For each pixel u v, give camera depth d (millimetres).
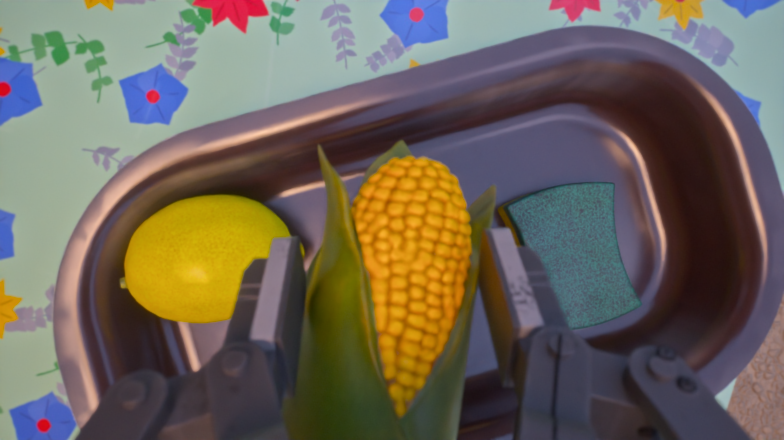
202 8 345
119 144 342
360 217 147
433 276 140
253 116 275
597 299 320
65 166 340
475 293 153
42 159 340
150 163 273
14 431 338
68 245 271
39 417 338
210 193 330
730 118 285
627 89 313
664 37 355
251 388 100
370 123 284
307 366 137
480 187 346
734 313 290
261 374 102
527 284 123
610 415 105
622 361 110
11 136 339
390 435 128
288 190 341
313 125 278
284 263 130
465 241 150
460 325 142
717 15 356
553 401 97
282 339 113
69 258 271
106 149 341
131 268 272
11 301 338
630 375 102
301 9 347
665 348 104
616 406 103
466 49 350
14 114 340
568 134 348
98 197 272
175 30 344
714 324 296
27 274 339
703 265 323
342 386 131
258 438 87
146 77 343
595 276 320
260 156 284
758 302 285
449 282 143
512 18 352
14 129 340
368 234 142
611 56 286
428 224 143
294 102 275
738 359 283
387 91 278
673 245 346
